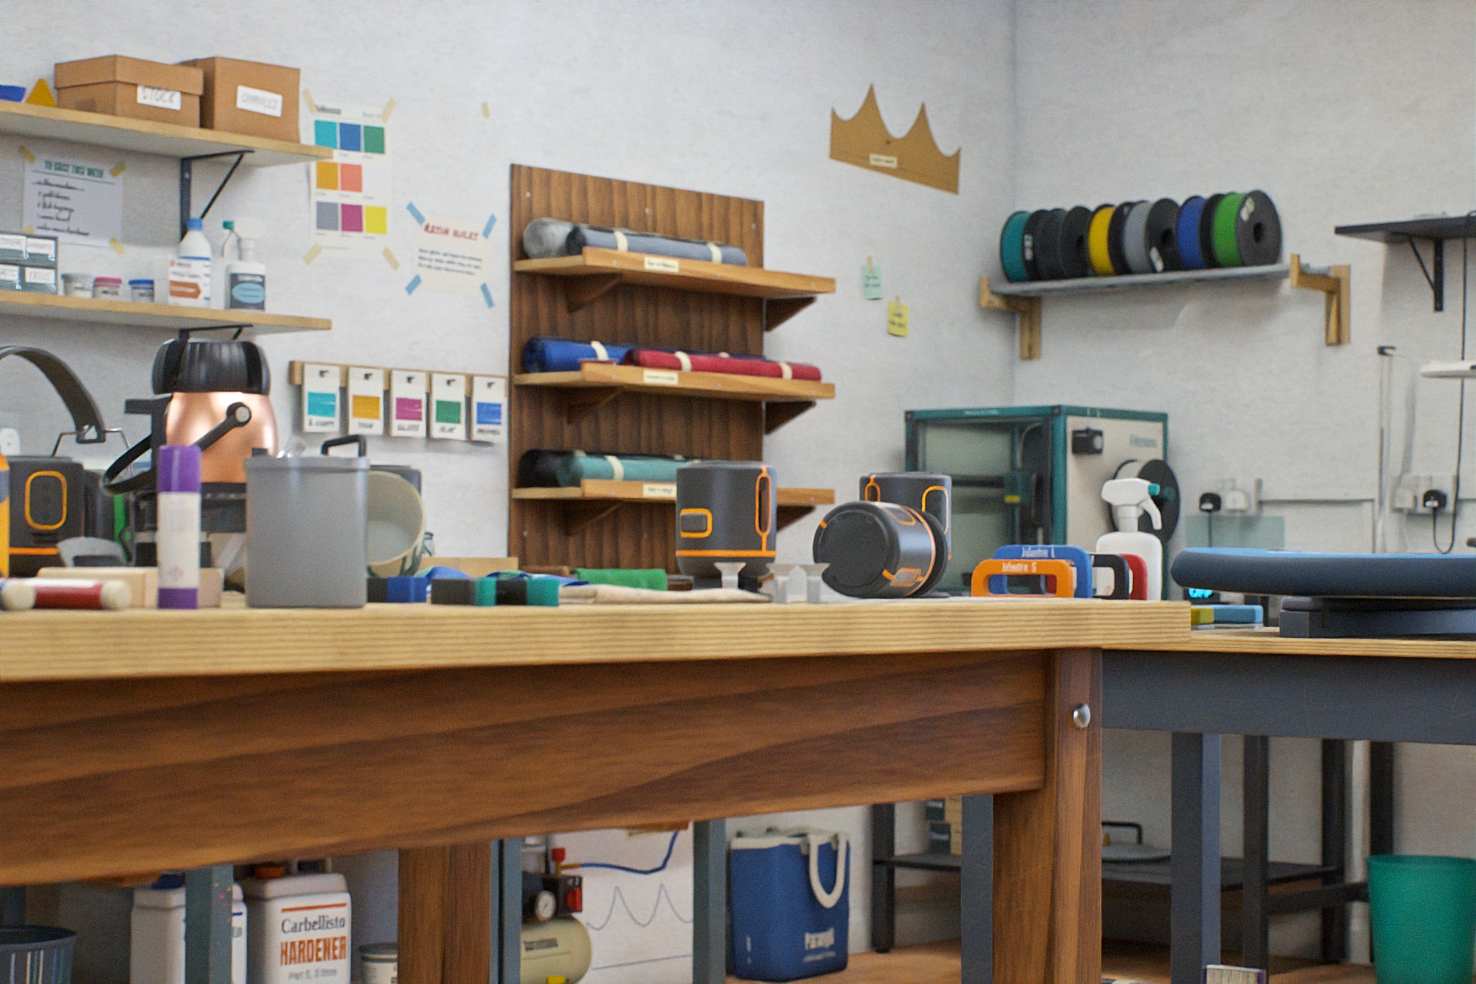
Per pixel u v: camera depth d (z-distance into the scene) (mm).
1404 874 6115
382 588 2133
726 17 6542
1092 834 2508
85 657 1658
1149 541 4337
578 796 2049
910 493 2537
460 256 5912
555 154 6126
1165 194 7085
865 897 6881
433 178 5862
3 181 5091
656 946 6225
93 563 2003
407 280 5805
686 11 6441
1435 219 6361
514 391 6008
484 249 5963
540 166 6092
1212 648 3795
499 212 6000
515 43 6041
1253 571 3860
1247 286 6934
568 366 6016
